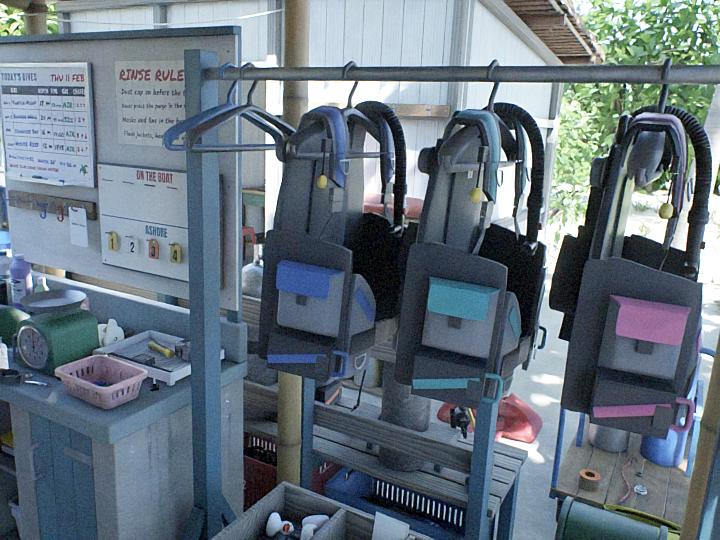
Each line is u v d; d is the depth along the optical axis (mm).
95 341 2120
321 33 4000
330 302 1337
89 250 2475
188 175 1738
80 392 1833
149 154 2211
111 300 2448
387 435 2199
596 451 2950
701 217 1235
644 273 1058
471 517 2008
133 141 2238
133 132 2229
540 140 1377
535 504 2848
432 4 3604
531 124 1376
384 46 3800
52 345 1971
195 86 1667
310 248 1367
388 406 2223
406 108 3706
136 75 2171
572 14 4549
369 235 1735
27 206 2596
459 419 2260
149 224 2249
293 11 1882
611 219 1098
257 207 7660
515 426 3473
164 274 2258
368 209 3763
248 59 4322
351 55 3922
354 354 1424
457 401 1218
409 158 3853
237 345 2154
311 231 1506
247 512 1788
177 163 2151
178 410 1962
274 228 1408
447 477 2227
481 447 1944
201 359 1847
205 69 1664
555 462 2601
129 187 2266
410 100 3780
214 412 1917
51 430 1902
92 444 1802
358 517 1806
